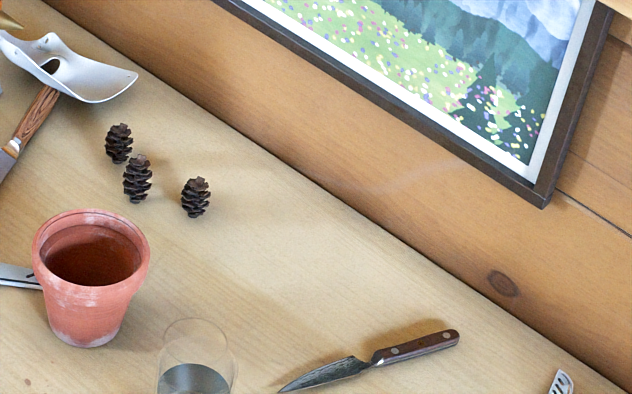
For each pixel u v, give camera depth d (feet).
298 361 5.121
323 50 5.393
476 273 5.469
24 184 5.504
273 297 5.308
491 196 5.258
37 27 6.145
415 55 5.137
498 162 5.120
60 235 4.983
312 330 5.229
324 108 5.567
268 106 5.745
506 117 5.015
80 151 5.672
